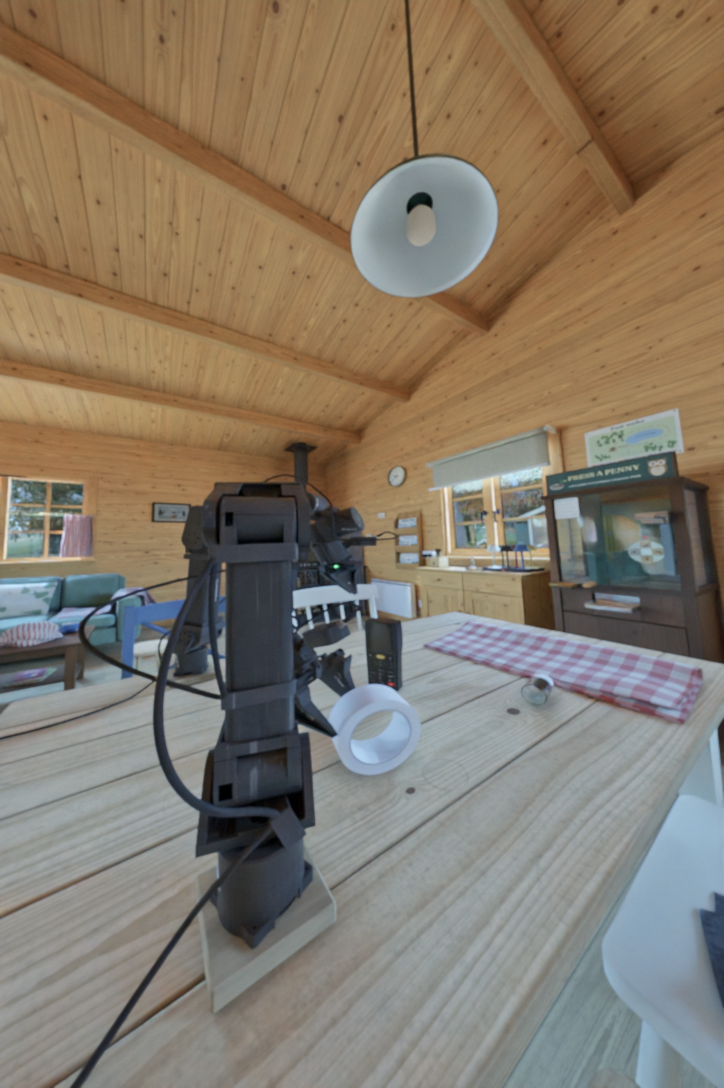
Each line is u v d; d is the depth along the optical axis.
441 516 2.883
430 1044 0.172
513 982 0.195
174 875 0.264
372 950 0.212
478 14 1.190
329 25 1.171
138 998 0.183
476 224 0.767
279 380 2.954
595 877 0.255
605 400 1.868
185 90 1.273
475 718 0.490
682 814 0.569
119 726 0.491
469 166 0.631
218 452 4.045
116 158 1.431
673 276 1.632
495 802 0.331
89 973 0.204
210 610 0.236
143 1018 0.184
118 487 3.443
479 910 0.234
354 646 0.856
